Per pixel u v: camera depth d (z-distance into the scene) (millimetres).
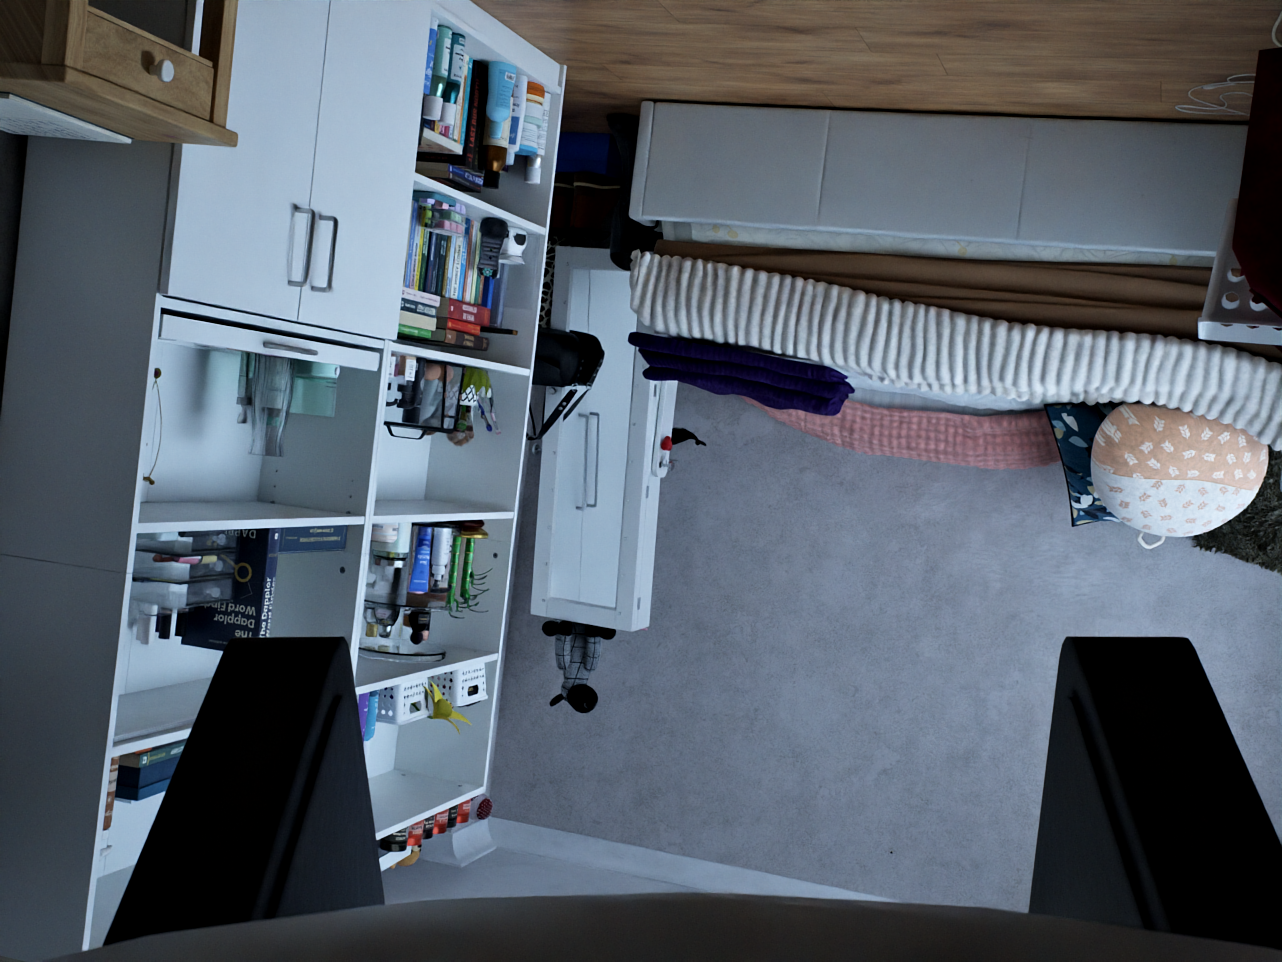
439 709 3727
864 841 5159
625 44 3762
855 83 3893
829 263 4213
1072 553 4972
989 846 5038
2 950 2629
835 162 4166
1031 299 4051
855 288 4194
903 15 3263
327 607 3335
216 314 2725
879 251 4187
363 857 63
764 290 4236
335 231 2954
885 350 4163
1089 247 3975
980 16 3213
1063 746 59
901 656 5129
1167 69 3469
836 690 5193
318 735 57
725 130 4260
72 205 2610
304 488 3356
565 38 3772
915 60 3612
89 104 2228
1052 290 4047
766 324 4235
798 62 3746
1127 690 56
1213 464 4207
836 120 4169
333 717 58
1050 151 4001
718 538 5323
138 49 2240
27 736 2622
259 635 3018
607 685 5437
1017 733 5016
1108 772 54
